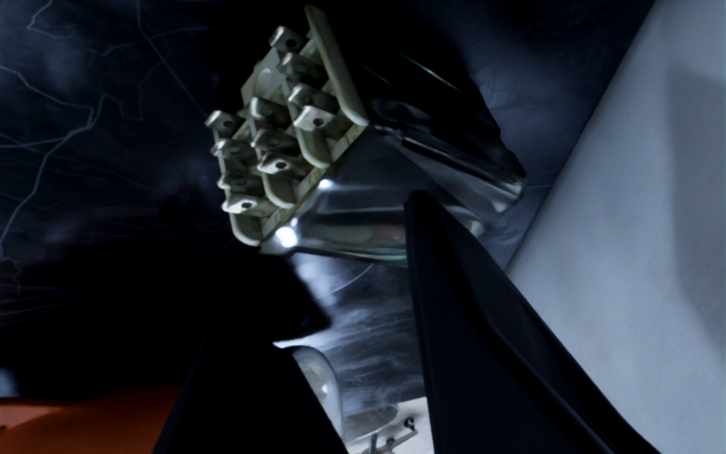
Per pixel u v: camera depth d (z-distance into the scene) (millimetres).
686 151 125
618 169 147
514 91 130
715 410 121
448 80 119
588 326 163
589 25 123
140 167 104
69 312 126
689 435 128
